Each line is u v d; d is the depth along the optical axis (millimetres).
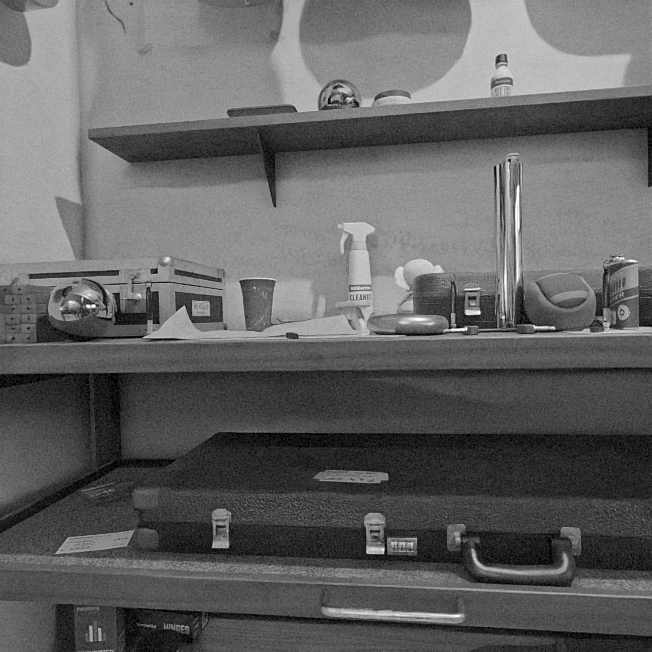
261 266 1216
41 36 1132
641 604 600
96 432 1231
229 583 667
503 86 1030
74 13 1254
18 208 1050
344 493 726
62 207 1192
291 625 1183
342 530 722
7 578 709
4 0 944
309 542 729
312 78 1188
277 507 734
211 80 1220
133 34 1242
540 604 615
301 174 1197
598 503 677
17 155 1050
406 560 713
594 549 678
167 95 1235
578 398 1130
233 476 811
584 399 1128
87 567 706
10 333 776
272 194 1168
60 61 1196
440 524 704
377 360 629
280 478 795
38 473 1093
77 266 896
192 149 1162
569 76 1113
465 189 1149
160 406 1260
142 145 1128
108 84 1254
